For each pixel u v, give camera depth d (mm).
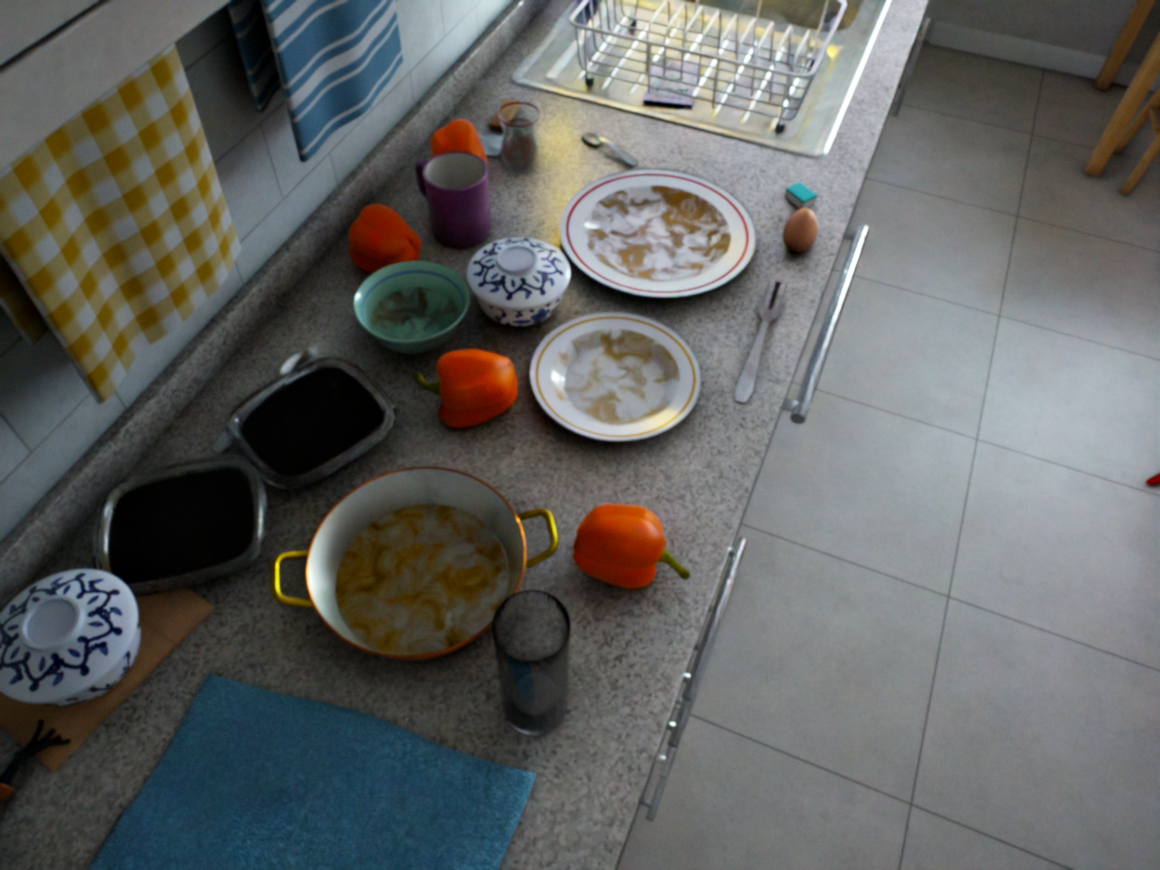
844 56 1426
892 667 1750
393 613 819
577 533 815
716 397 989
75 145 662
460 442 946
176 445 938
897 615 1818
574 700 776
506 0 1400
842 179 1234
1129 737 1672
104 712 760
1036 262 2484
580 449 943
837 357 2253
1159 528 1956
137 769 735
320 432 924
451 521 879
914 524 1953
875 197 2651
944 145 2817
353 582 836
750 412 977
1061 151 2806
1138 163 2611
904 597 1844
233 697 768
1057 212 2620
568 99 1344
